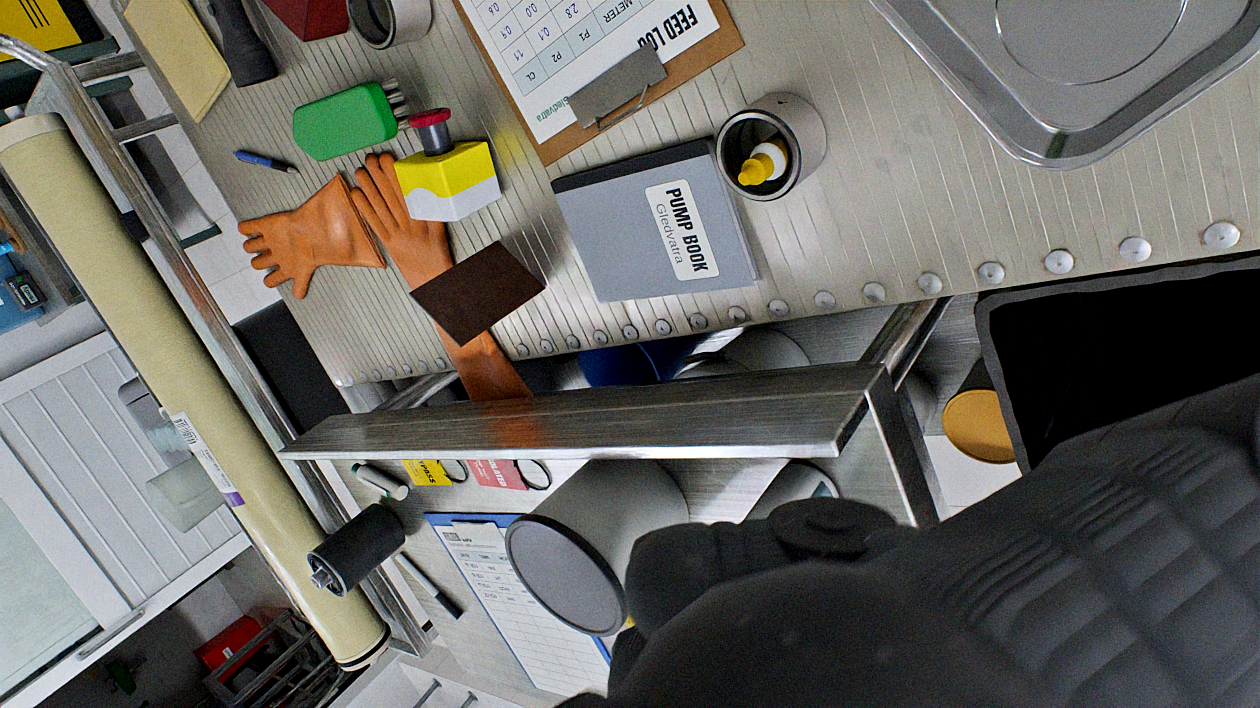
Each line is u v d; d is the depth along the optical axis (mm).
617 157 635
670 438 584
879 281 552
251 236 1091
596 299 735
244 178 1021
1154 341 970
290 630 5079
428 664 3736
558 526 617
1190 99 362
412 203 714
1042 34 410
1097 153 397
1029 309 707
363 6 677
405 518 1091
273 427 1177
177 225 3171
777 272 600
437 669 3666
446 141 696
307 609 1241
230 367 1205
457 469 922
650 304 696
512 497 877
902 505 550
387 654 3940
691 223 610
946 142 477
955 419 1105
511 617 1036
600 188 647
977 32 429
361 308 1007
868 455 546
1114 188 435
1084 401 804
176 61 955
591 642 934
